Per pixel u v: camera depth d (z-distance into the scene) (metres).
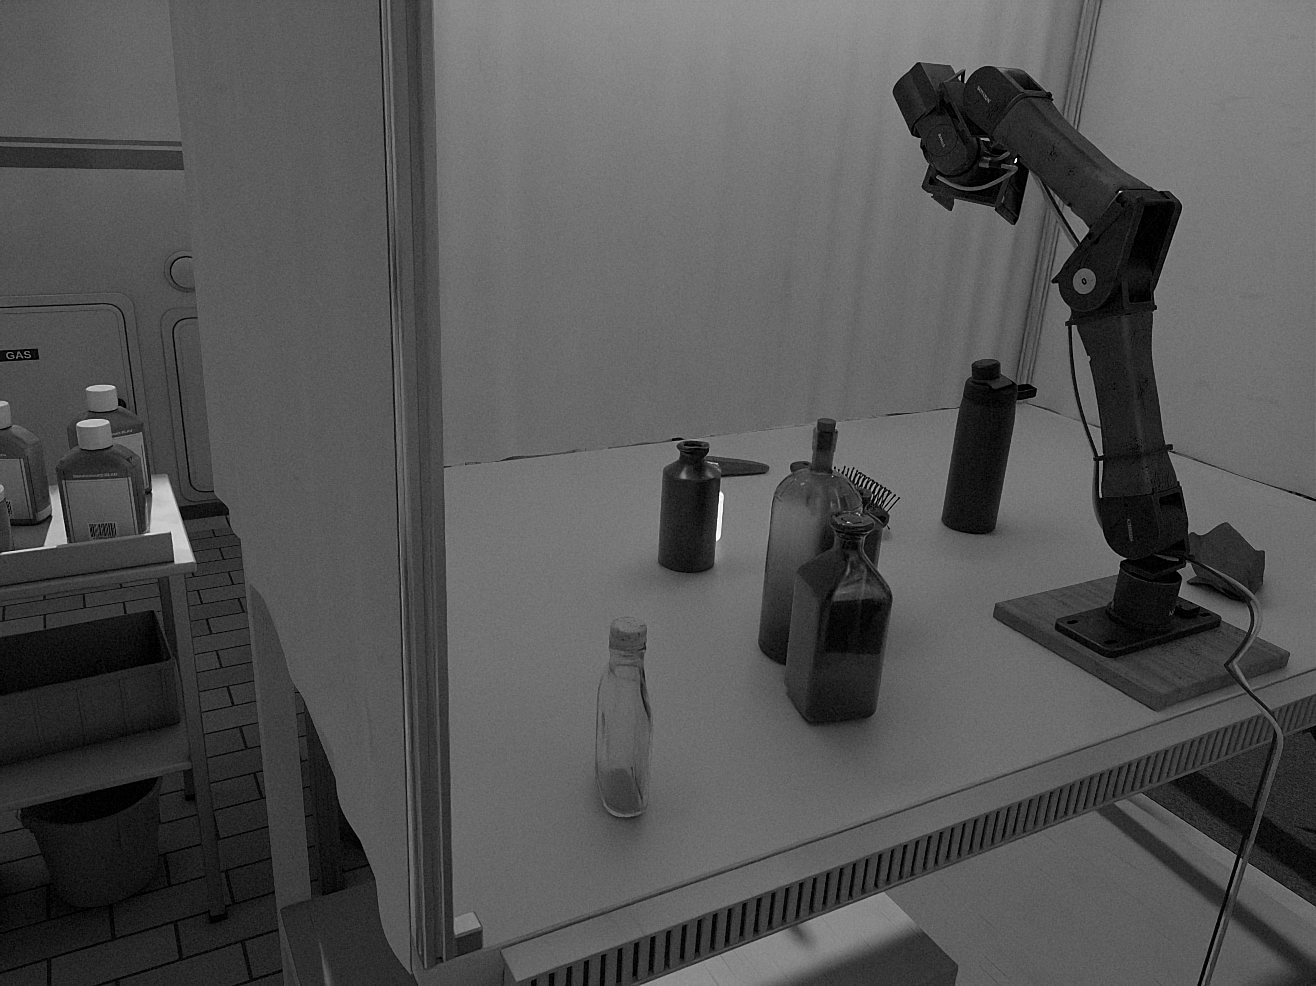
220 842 2.087
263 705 1.484
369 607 0.606
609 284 1.595
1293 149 1.582
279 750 1.520
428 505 0.561
